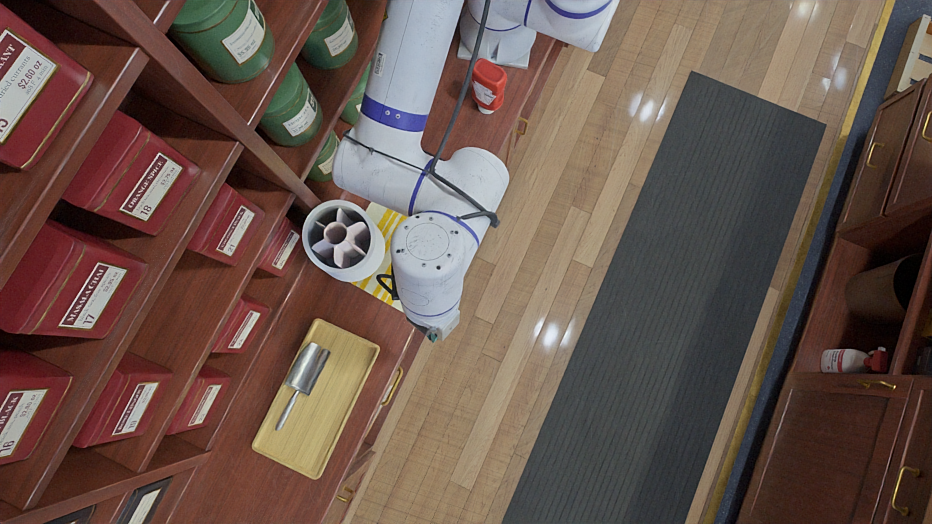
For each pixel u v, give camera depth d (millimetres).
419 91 738
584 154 2291
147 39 561
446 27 710
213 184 789
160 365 971
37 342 744
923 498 1241
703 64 2370
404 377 1993
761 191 2245
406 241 690
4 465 712
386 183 780
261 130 1068
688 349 2117
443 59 742
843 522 1434
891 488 1329
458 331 2145
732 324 2135
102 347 742
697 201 2241
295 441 1202
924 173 1738
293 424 1209
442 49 727
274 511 1177
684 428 2060
